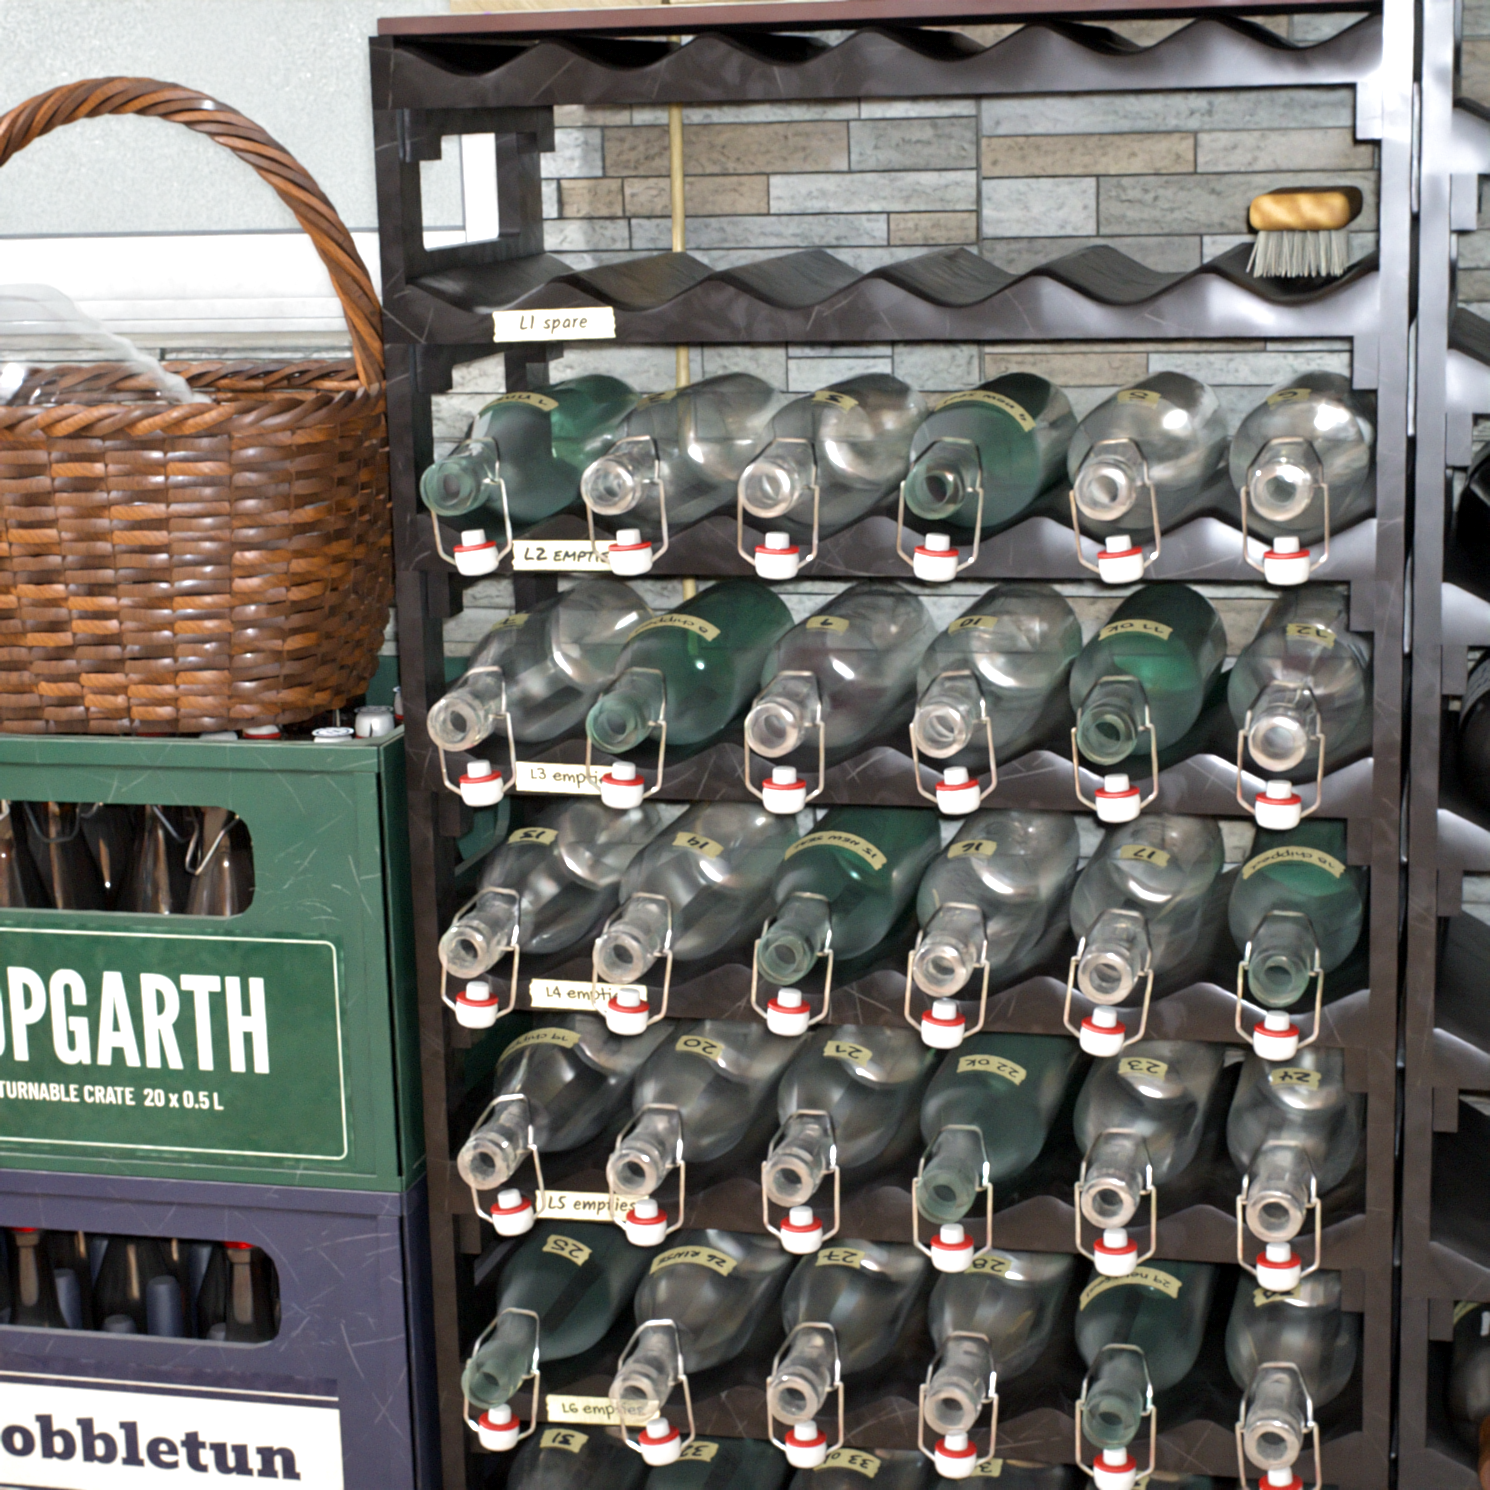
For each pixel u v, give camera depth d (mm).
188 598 1852
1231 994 1762
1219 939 1839
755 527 1775
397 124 1775
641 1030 1794
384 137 1777
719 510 1780
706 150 2042
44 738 1889
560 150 2064
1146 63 1664
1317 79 1644
